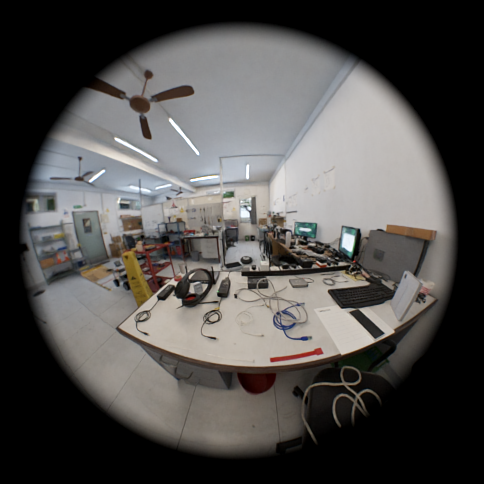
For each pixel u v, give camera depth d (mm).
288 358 210
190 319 366
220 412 275
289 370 187
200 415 245
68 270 1370
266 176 4005
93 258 2294
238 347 262
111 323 736
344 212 924
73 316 553
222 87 717
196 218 2981
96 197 2309
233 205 5042
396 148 265
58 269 1121
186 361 213
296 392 329
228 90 765
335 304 367
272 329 318
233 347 263
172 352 227
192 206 2904
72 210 1548
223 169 3291
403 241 309
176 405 274
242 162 2866
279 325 325
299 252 1086
